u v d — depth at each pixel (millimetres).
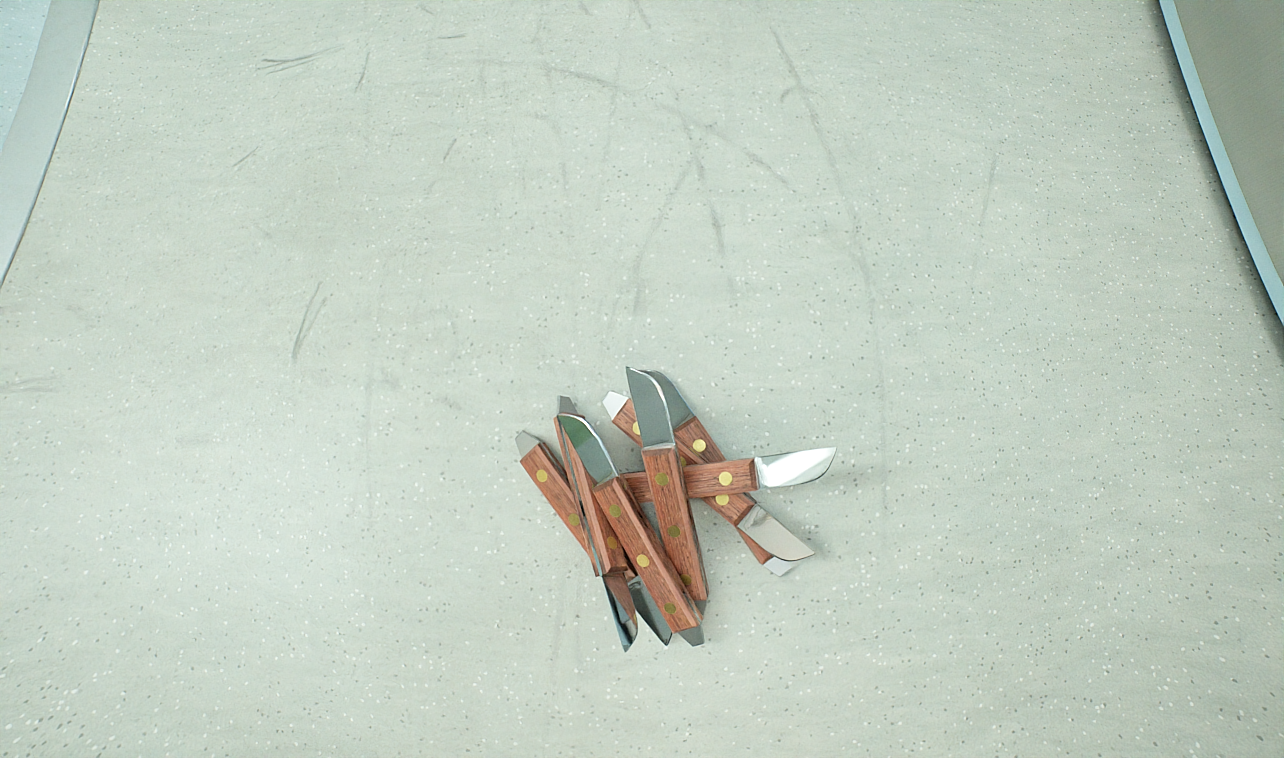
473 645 407
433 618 411
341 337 467
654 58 538
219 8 574
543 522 431
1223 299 480
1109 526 424
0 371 458
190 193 507
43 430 444
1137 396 454
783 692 398
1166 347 466
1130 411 451
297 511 430
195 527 423
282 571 416
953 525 428
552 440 447
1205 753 382
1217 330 471
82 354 463
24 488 431
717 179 503
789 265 483
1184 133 530
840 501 435
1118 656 397
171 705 387
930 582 417
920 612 411
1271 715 390
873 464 442
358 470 439
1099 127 531
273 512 429
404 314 472
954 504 433
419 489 436
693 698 397
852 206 498
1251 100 484
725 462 394
